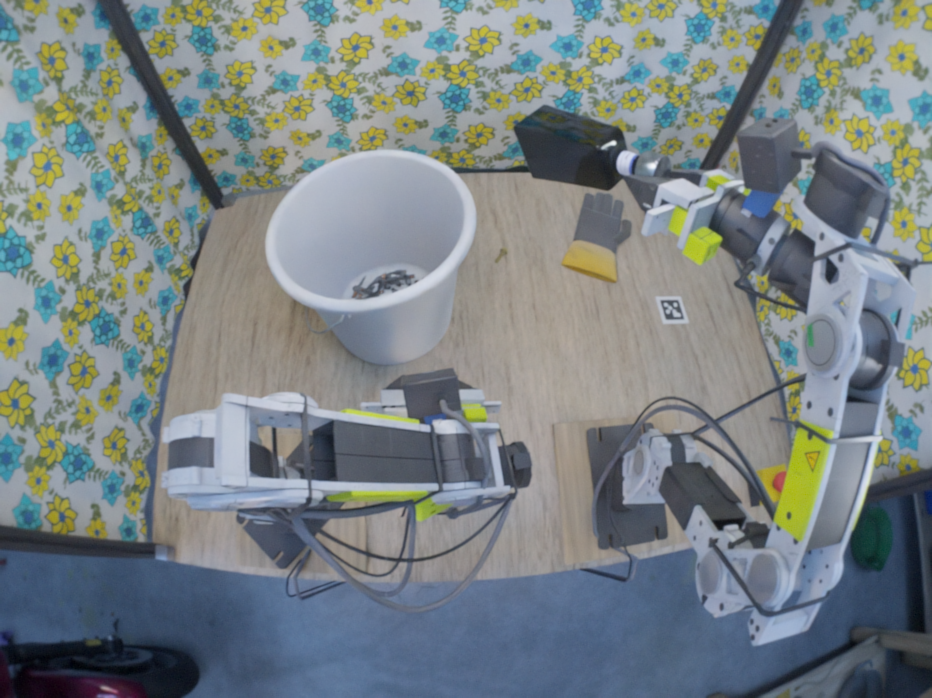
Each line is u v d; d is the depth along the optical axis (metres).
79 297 0.489
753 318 0.801
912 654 0.869
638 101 0.758
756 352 0.767
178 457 0.274
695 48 0.598
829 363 0.202
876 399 0.201
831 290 0.202
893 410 0.413
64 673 0.546
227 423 0.254
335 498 0.321
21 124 0.298
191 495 0.279
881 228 0.199
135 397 0.642
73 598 1.120
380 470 0.340
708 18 0.524
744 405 0.464
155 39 0.494
